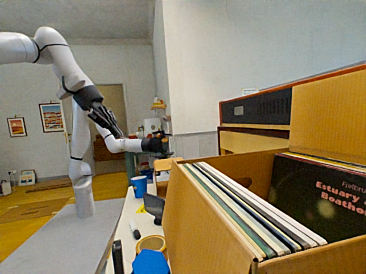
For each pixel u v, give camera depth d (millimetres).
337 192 338
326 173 360
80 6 2864
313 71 2442
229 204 225
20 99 3871
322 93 423
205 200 217
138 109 4360
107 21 3338
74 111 1012
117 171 4550
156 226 759
